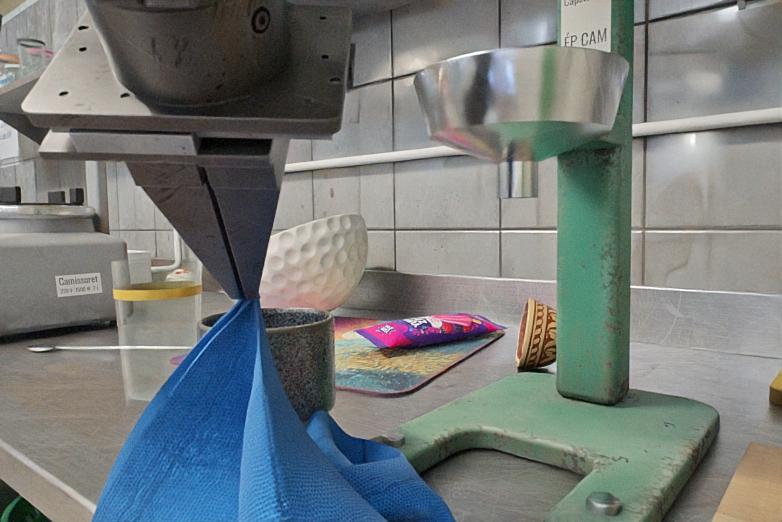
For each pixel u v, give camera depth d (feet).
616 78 0.958
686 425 1.241
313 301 2.613
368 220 3.251
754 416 1.437
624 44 1.318
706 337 2.142
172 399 0.855
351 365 1.973
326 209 3.463
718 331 2.115
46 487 1.163
